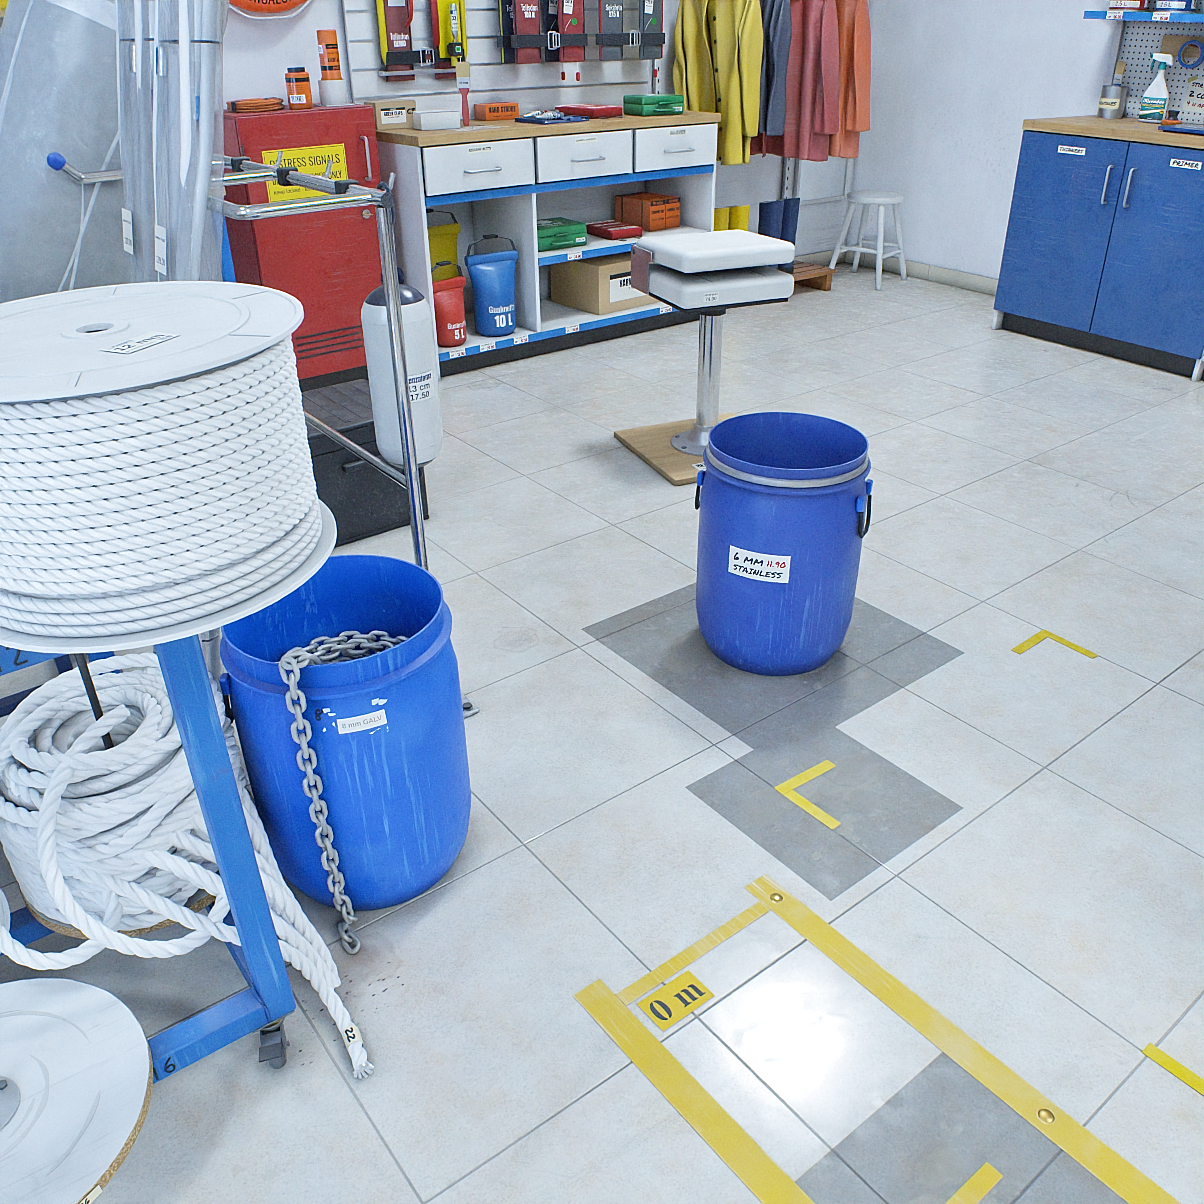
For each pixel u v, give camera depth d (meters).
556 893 1.647
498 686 2.157
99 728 1.327
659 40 4.240
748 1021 1.430
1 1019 1.236
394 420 1.853
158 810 1.311
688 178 4.492
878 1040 1.399
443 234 4.051
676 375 3.991
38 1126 1.111
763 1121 1.297
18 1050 1.197
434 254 4.010
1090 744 1.964
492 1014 1.445
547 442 3.376
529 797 1.851
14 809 1.281
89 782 1.304
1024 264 4.329
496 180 3.730
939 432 3.439
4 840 1.339
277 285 3.528
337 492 2.659
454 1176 1.235
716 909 1.614
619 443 3.363
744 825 1.782
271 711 1.400
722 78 4.293
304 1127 1.291
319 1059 1.380
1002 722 2.030
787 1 4.128
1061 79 4.512
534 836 1.763
